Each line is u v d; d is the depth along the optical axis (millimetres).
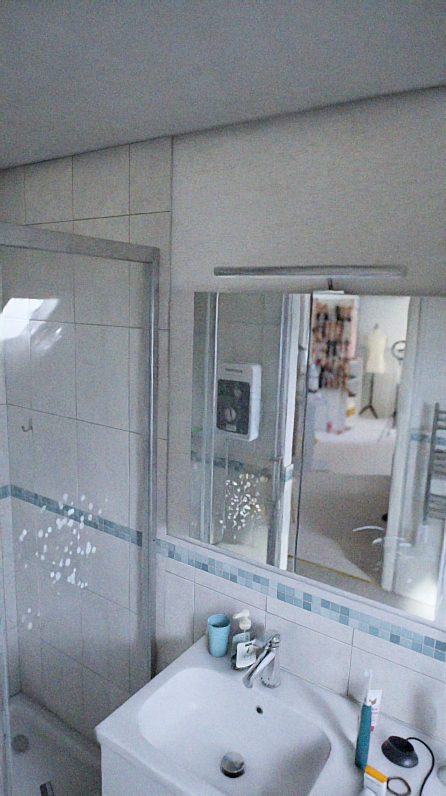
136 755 1134
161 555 1643
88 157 1590
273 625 1433
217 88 1088
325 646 1347
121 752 1157
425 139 1058
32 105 1215
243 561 1465
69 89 1116
